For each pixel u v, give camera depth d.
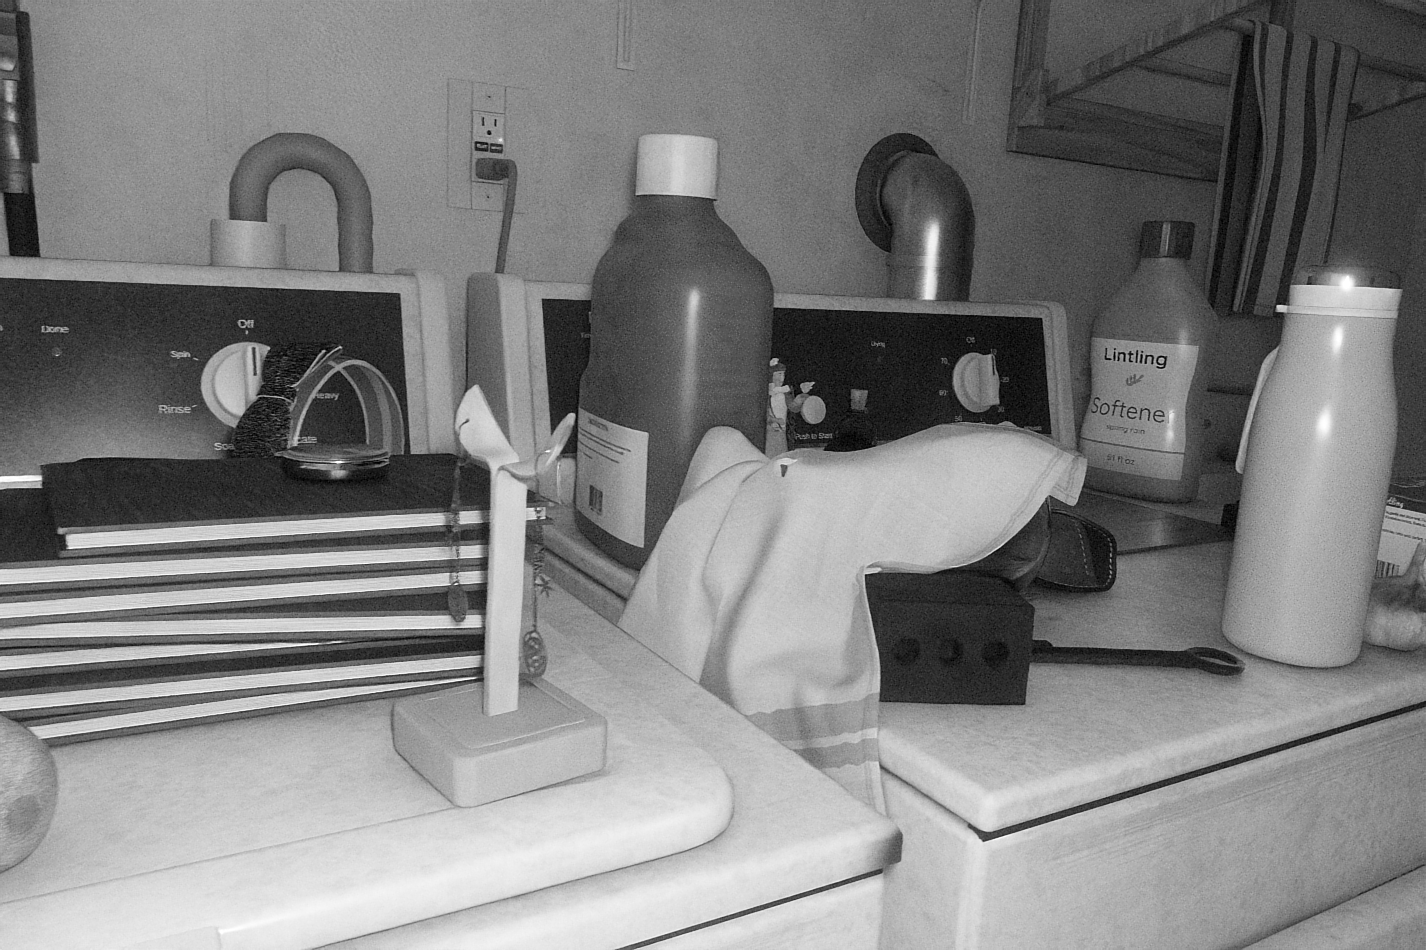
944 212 1.245
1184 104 1.574
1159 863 0.492
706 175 0.721
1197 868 0.509
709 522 0.596
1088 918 0.471
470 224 1.071
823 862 0.379
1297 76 1.259
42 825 0.300
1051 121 1.422
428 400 0.846
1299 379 0.574
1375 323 0.558
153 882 0.299
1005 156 1.416
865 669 0.510
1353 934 0.552
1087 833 0.459
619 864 0.347
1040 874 0.448
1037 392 1.200
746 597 0.575
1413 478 0.832
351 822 0.340
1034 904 0.449
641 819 0.352
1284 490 0.579
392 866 0.315
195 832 0.329
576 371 0.915
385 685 0.435
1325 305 0.565
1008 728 0.488
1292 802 0.543
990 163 1.405
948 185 1.253
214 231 0.908
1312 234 1.337
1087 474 1.108
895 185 1.280
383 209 1.026
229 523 0.399
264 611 0.395
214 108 0.937
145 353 0.749
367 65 0.994
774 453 0.886
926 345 1.120
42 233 0.890
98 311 0.736
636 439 0.695
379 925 0.308
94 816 0.335
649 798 0.364
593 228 1.139
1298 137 1.272
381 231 1.029
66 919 0.281
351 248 0.956
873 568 0.549
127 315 0.745
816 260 1.293
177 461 0.501
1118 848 0.473
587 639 0.576
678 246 0.681
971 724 0.490
